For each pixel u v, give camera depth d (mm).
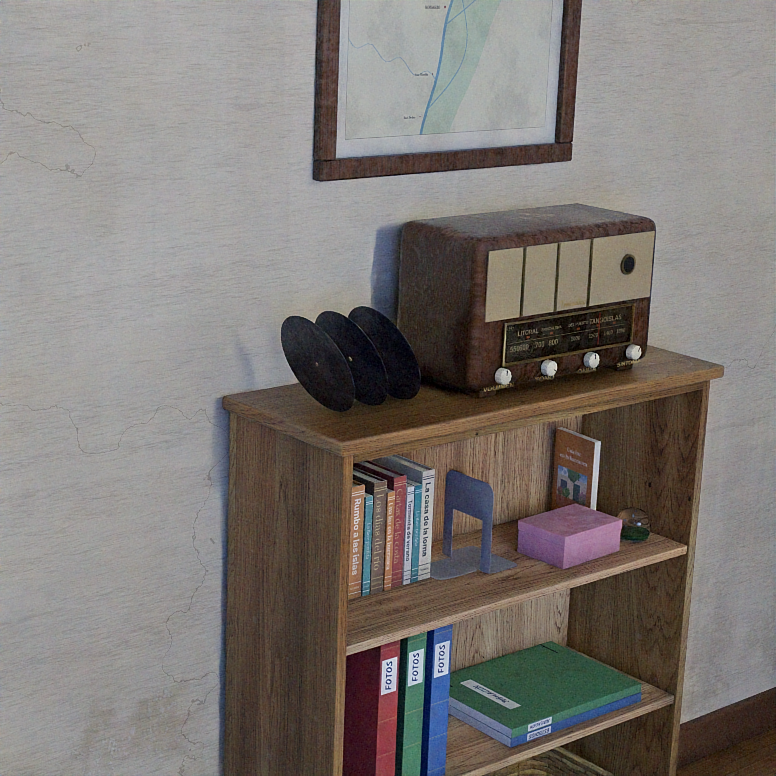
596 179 3379
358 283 3048
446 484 3167
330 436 2681
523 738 3152
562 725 3213
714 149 3586
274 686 2914
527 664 3402
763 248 3764
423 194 3100
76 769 2888
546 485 3442
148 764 2984
